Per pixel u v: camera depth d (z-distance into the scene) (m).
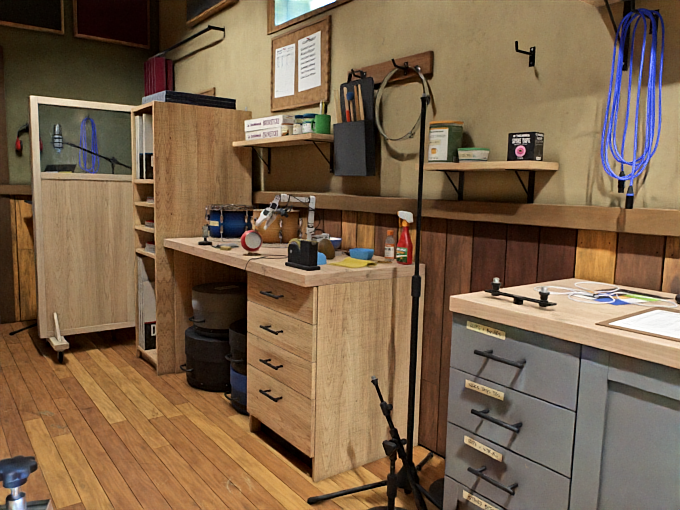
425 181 2.360
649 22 1.605
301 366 2.131
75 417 2.675
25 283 4.450
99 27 4.516
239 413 2.766
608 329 1.147
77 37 4.477
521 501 1.334
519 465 1.333
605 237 1.740
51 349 3.742
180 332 3.309
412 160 2.416
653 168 1.617
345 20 2.743
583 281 1.758
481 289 2.146
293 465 2.264
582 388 1.192
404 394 2.380
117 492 2.038
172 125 3.172
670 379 1.048
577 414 1.205
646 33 1.613
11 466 1.095
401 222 2.380
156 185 3.155
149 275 3.511
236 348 2.723
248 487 2.092
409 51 2.396
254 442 2.458
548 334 1.238
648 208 1.616
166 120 3.148
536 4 1.894
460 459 1.485
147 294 3.472
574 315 1.270
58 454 2.310
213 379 3.031
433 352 2.370
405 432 2.410
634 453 1.117
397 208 2.438
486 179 2.102
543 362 1.266
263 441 2.470
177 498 2.008
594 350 1.166
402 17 2.420
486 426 1.408
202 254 2.753
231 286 3.236
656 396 1.077
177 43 4.235
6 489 2.041
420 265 2.351
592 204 1.771
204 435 2.516
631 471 1.124
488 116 2.079
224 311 3.021
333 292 2.090
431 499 1.920
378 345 2.258
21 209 4.374
